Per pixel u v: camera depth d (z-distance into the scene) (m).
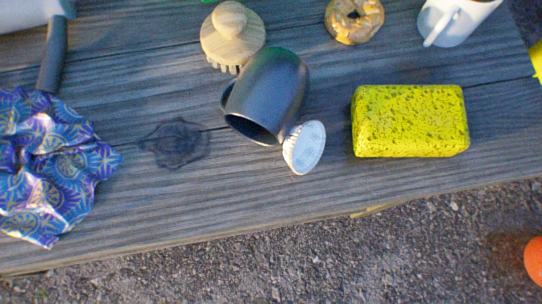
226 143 0.479
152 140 0.481
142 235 0.447
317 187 0.463
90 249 0.442
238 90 0.412
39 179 0.441
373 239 1.263
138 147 0.478
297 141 0.459
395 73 0.506
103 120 0.489
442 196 1.304
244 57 0.474
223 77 0.506
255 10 0.536
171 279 1.228
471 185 0.463
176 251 1.253
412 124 0.433
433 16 0.480
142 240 0.445
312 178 0.466
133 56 0.515
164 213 0.454
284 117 0.408
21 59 0.515
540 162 0.471
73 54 0.517
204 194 0.461
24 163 0.461
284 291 1.217
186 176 0.467
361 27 0.495
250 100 0.398
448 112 0.437
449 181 0.464
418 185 0.463
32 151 0.452
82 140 0.458
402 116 0.436
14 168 0.458
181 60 0.513
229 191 0.462
